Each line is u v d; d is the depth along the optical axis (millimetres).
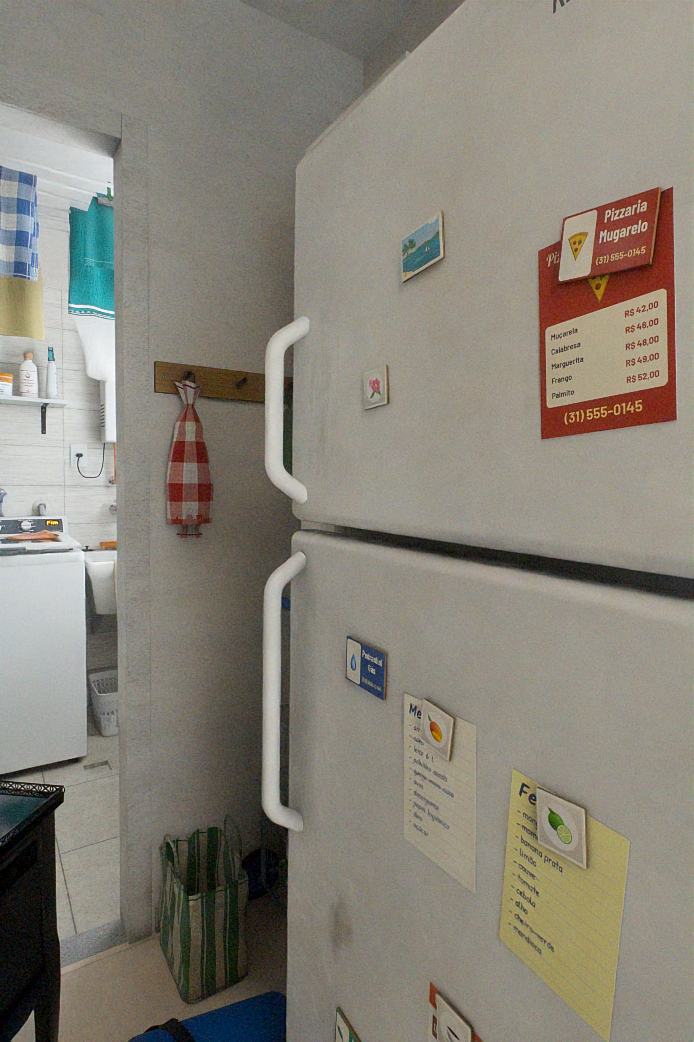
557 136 417
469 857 508
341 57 1755
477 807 499
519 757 459
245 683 1718
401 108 567
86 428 3074
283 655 1780
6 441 2882
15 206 1817
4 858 851
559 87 415
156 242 1502
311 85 1708
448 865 531
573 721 416
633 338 372
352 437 654
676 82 346
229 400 1635
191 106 1527
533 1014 453
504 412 465
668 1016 362
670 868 359
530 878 451
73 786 2357
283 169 1677
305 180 733
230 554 1666
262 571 1724
